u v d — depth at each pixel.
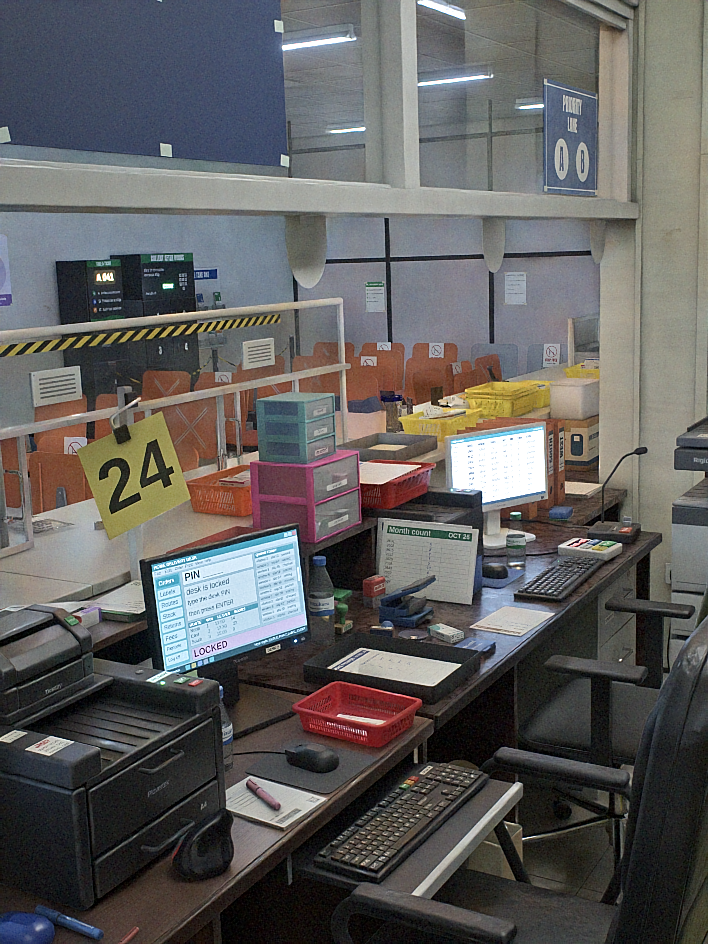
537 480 3.977
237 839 1.978
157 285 11.013
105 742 1.874
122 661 2.754
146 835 1.867
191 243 12.025
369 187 2.645
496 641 2.921
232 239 12.635
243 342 3.781
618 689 3.358
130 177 1.948
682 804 1.654
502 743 2.999
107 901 1.802
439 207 2.960
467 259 11.044
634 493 4.645
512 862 2.430
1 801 1.806
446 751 3.089
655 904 1.701
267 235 13.205
